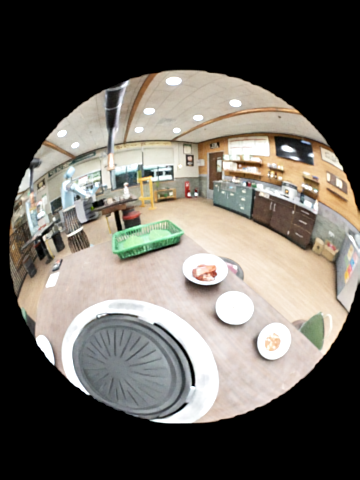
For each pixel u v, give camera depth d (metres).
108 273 0.379
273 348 0.144
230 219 2.880
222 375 0.128
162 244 0.499
